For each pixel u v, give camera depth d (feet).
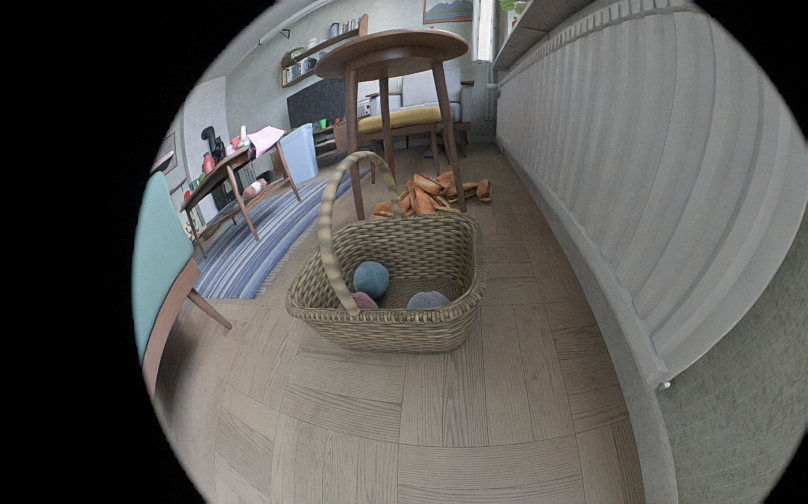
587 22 0.405
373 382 1.052
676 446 0.514
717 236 0.322
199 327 0.966
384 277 1.372
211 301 1.289
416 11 2.515
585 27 0.440
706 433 0.382
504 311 1.444
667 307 0.536
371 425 0.877
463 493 0.677
